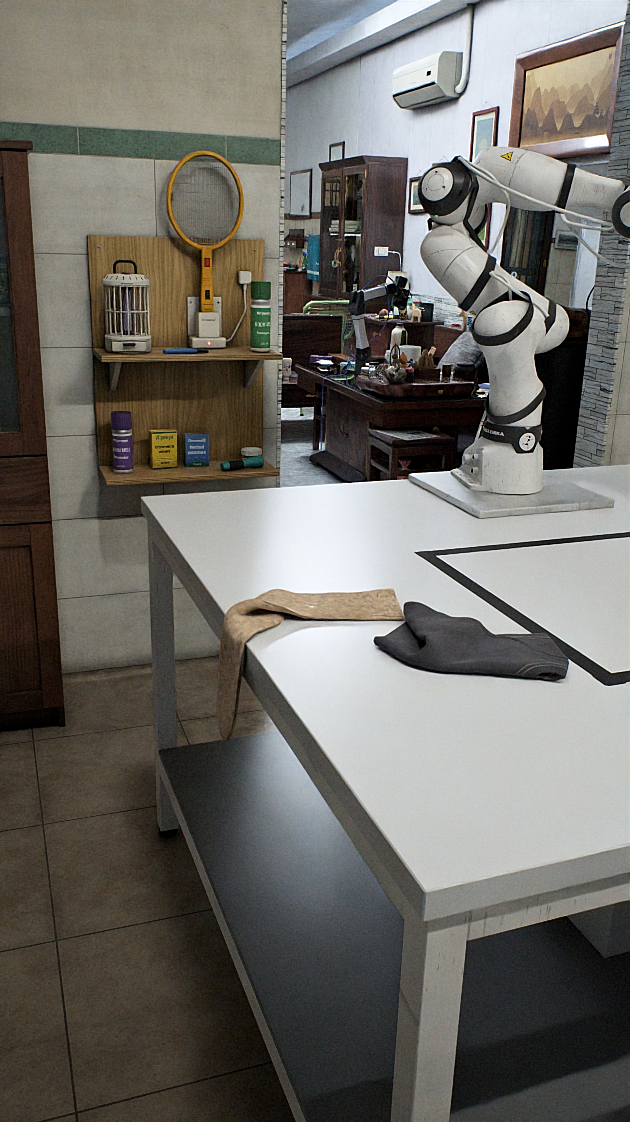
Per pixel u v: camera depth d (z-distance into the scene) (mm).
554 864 826
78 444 2731
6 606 2453
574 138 5529
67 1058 1572
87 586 2875
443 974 836
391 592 1408
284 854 1732
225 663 1297
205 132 2579
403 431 4767
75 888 1980
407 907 845
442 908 796
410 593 1443
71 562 2835
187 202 2618
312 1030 1349
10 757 2465
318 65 8980
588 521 1846
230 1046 1604
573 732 1044
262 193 2676
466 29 6546
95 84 2455
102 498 2804
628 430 3339
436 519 1831
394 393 4659
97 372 2672
